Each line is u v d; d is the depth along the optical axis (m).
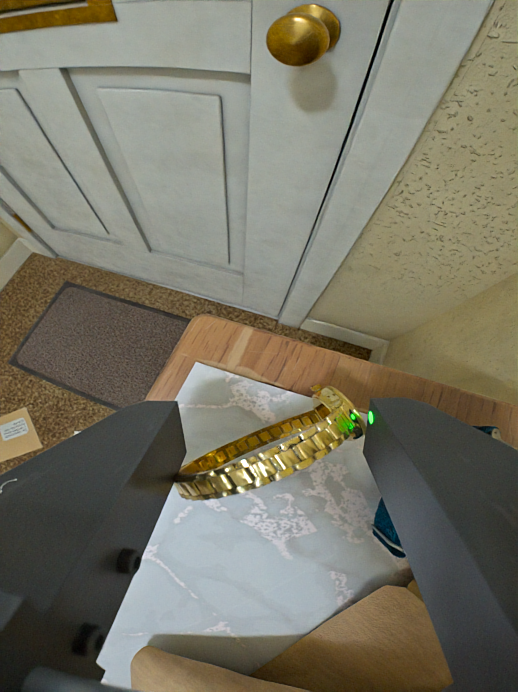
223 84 0.314
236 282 0.847
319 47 0.196
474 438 0.062
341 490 0.122
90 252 0.998
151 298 1.058
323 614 0.098
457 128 0.254
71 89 0.366
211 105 0.344
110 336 0.997
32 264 1.147
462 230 0.383
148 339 0.987
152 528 0.066
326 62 0.242
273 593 0.104
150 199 0.602
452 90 0.220
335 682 0.078
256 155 0.399
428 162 0.307
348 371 0.147
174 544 0.115
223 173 0.466
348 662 0.082
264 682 0.072
